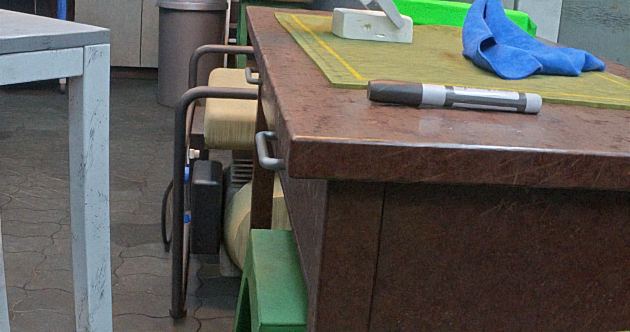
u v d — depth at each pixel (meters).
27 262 1.903
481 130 0.488
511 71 0.719
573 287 0.533
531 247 0.517
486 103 0.549
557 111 0.582
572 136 0.497
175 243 1.601
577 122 0.546
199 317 1.718
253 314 0.909
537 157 0.456
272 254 1.019
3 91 3.921
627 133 0.526
